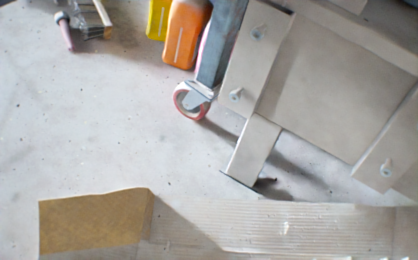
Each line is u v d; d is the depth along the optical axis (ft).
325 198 4.035
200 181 3.863
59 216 2.721
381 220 3.394
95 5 5.029
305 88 2.896
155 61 4.856
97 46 4.824
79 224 2.836
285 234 3.311
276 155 4.277
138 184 3.698
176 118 4.326
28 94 4.111
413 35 2.435
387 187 2.882
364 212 3.391
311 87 2.865
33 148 3.699
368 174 2.901
